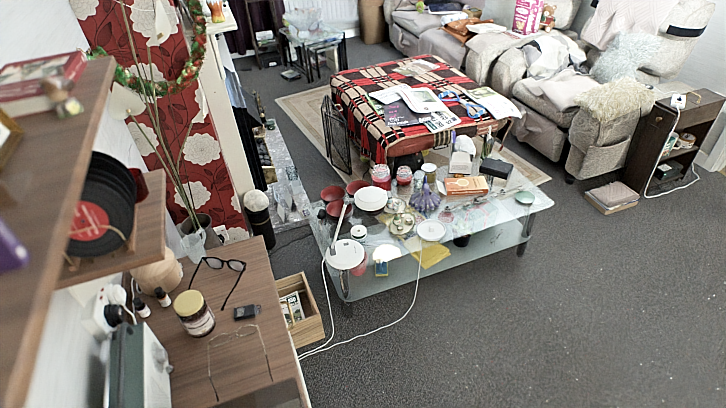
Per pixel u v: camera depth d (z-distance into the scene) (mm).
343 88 2853
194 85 1638
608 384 1662
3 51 834
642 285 2026
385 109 2525
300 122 3453
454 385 1702
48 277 392
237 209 2079
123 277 1150
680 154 2420
